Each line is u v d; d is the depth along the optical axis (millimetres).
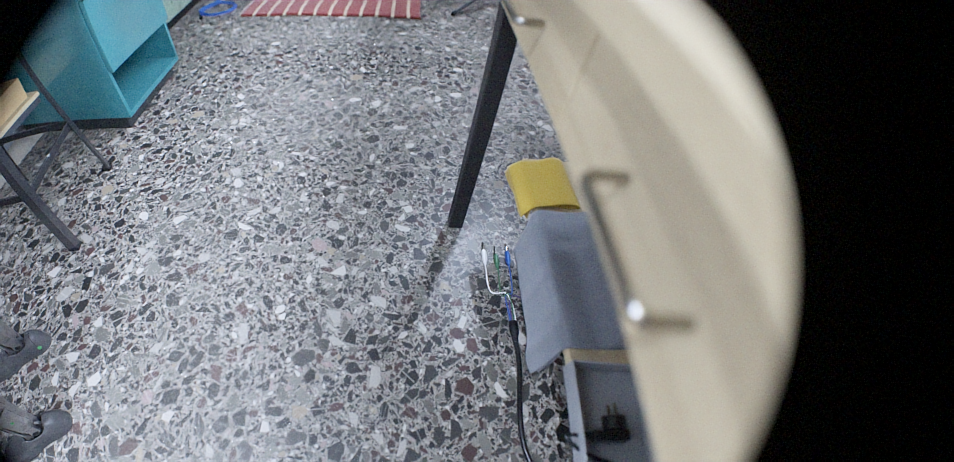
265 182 1141
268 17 1883
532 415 761
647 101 214
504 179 1170
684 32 166
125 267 952
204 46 1689
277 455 709
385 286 935
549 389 793
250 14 1889
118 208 1074
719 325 156
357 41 1706
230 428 734
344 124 1318
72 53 1027
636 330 220
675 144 190
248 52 1641
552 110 363
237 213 1066
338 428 742
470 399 780
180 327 859
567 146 329
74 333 838
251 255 982
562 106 340
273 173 1165
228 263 966
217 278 939
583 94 299
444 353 837
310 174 1165
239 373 801
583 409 535
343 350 837
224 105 1384
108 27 1033
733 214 130
